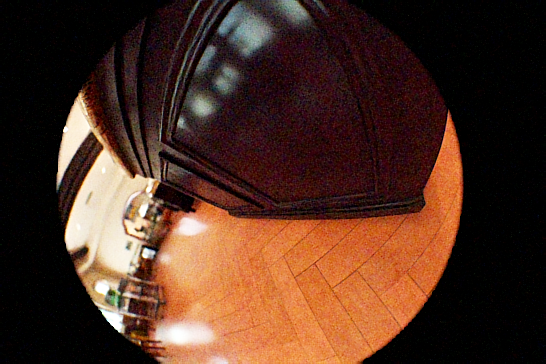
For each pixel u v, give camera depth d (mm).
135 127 233
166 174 529
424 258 185
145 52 91
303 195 398
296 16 61
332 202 370
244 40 90
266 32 80
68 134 992
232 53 104
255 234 819
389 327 148
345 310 287
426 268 164
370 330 186
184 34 74
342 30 57
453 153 167
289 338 337
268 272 601
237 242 920
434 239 180
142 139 281
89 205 2884
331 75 103
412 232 253
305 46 85
